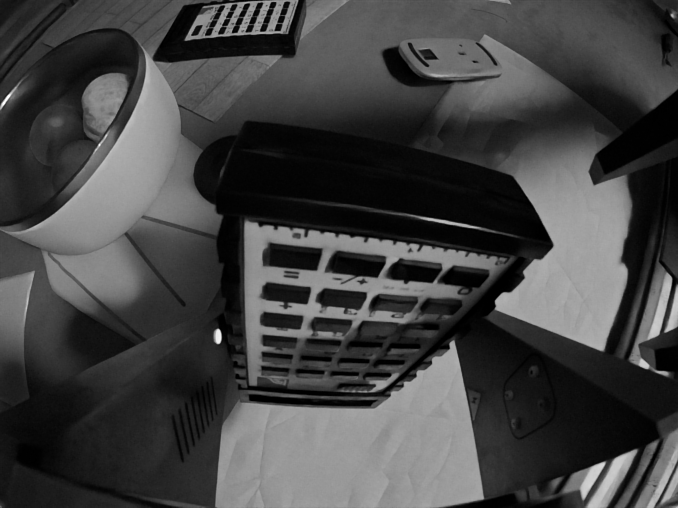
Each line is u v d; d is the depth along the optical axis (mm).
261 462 220
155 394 62
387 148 77
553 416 55
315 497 215
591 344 239
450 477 218
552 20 331
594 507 172
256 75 287
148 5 323
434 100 286
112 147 177
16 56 790
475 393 98
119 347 237
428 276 80
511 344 77
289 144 69
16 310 239
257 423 227
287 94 285
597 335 241
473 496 214
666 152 57
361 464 221
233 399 231
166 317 242
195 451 77
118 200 207
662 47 351
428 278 81
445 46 277
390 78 291
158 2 323
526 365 69
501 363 82
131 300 244
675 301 208
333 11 312
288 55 297
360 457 222
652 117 51
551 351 62
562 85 299
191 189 264
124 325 240
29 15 757
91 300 243
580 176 273
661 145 51
